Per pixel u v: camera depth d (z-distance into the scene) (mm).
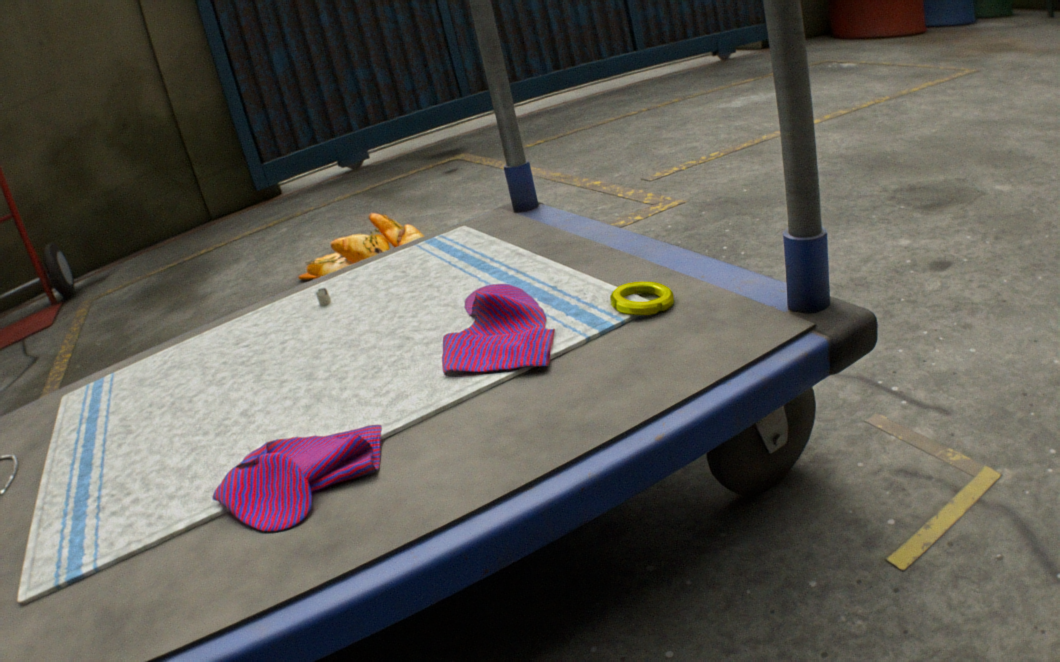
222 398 614
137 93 2237
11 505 520
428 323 660
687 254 692
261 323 769
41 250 2223
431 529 400
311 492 458
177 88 2289
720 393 466
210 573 398
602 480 423
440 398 529
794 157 481
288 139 2502
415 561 383
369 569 384
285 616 359
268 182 2487
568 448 444
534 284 687
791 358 483
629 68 3063
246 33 2283
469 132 2813
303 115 2500
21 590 400
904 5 3161
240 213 2477
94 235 2313
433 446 479
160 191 2393
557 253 762
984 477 557
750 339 512
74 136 2168
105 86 2170
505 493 417
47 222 2207
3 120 2012
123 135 2260
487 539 395
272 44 2343
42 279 1939
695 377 484
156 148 2337
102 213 2306
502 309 614
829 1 3456
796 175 486
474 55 2740
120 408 648
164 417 605
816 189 491
